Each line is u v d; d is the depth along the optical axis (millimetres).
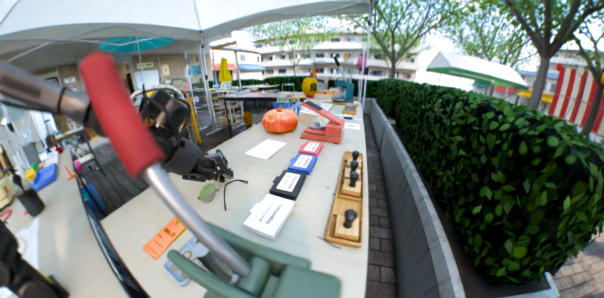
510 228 211
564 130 137
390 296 581
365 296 170
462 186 426
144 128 73
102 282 128
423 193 658
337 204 338
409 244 650
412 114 1033
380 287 633
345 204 336
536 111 255
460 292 258
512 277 179
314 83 1731
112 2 865
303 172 446
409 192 816
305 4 1767
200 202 340
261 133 755
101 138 2829
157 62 4524
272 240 262
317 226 290
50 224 164
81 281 110
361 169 460
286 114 723
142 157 67
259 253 108
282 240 262
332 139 631
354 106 1223
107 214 922
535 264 146
